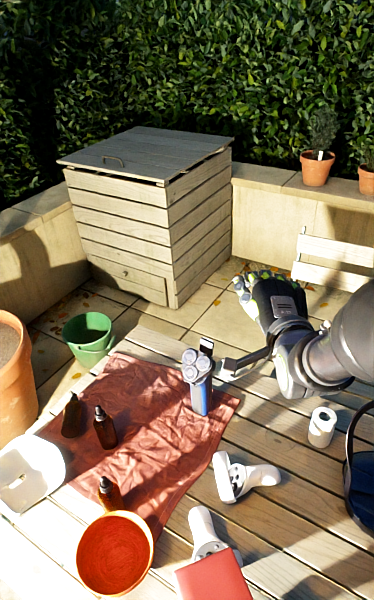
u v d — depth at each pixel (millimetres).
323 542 647
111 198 2028
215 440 803
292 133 2482
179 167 1875
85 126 2745
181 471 755
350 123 2380
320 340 377
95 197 2088
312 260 2400
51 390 1864
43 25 2170
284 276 646
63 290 2415
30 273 2164
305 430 812
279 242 2454
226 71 2508
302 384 414
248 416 846
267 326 552
